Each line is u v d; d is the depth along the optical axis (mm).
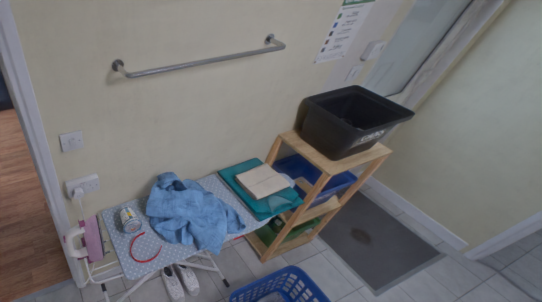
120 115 1075
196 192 1301
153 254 1202
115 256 1846
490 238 1970
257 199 1350
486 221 1967
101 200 1384
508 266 2054
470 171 1977
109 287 1937
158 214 1289
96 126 1065
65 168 1147
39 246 2167
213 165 1570
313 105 1402
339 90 1514
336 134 1357
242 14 985
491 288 1936
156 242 1245
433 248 2155
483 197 1950
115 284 1952
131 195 1455
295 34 1148
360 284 1955
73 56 852
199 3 896
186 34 952
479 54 1799
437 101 2045
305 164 1919
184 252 1209
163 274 1946
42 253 2124
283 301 1796
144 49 928
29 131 955
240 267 2045
